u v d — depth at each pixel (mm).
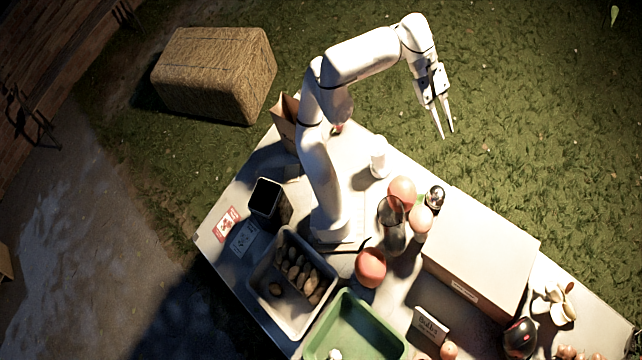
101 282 2348
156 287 2207
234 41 2449
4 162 3196
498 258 957
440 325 997
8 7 2756
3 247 2779
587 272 1550
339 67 814
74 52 3035
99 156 2939
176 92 2577
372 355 1052
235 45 2430
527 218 1768
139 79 3231
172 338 2027
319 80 917
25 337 2341
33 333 2334
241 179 1464
